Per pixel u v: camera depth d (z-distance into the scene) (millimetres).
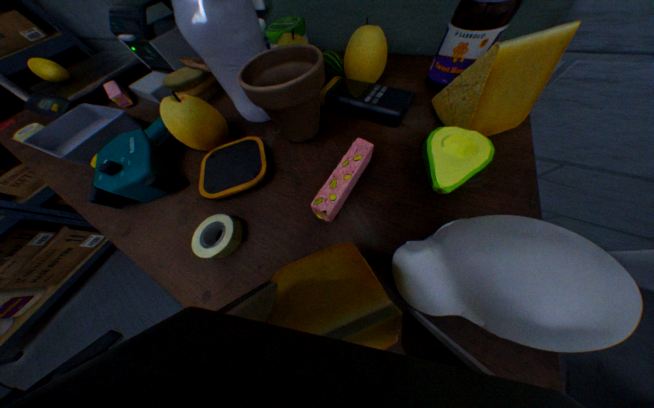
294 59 206
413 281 107
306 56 196
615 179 386
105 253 1234
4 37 677
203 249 167
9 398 133
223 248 165
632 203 416
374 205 184
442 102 205
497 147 199
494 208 165
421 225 167
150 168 211
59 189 277
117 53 489
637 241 507
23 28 700
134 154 226
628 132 309
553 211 543
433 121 234
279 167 232
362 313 62
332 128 257
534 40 139
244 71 182
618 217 465
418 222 169
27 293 953
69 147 333
